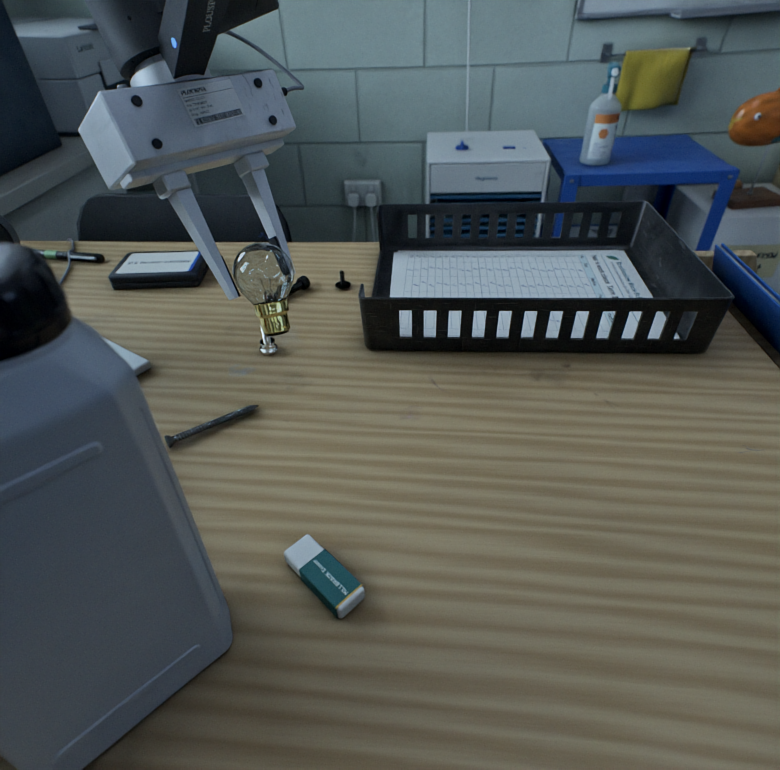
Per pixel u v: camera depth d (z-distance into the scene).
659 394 0.486
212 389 0.512
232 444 0.452
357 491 0.407
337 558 0.362
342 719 0.286
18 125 1.040
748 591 0.337
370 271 0.701
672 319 0.507
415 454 0.436
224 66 1.595
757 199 1.515
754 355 0.529
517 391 0.496
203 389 0.513
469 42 1.482
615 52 1.515
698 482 0.405
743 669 0.302
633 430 0.451
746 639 0.314
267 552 0.367
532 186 1.346
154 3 0.344
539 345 0.536
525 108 1.610
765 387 0.490
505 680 0.298
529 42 1.511
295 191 1.806
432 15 1.487
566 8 1.462
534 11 1.469
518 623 0.323
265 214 0.419
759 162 1.667
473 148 1.396
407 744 0.276
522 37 1.505
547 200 1.771
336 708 0.290
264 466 0.430
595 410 0.472
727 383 0.496
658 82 1.487
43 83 1.164
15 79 1.036
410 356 0.545
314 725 0.284
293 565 0.347
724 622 0.322
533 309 0.509
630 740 0.276
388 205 0.712
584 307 0.504
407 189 1.777
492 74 1.562
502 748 0.274
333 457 0.436
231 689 0.299
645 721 0.282
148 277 0.669
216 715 0.290
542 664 0.305
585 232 0.716
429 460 0.430
